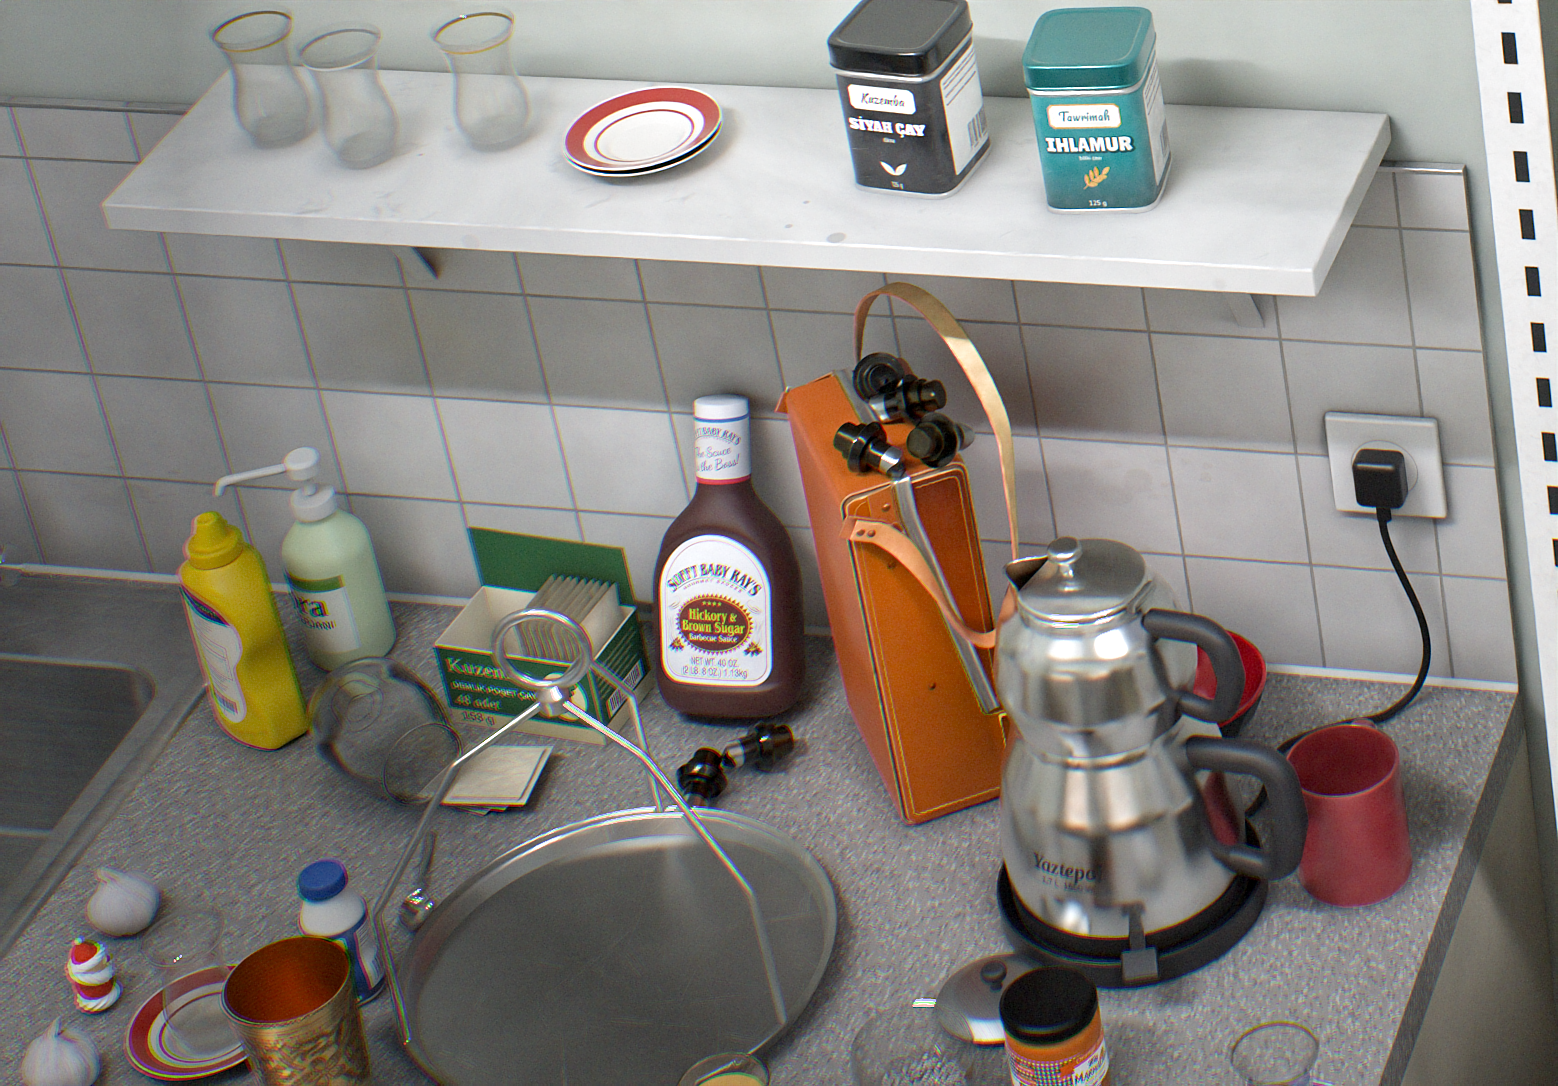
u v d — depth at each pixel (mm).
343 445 3337
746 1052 2869
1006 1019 2782
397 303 3245
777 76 3049
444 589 3388
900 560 2955
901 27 2863
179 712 3300
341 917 2949
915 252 2837
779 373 3179
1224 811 2914
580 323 3206
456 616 3375
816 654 3278
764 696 3177
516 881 3077
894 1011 2917
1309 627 3168
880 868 3049
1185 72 2952
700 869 3065
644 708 3244
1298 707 3155
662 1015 2935
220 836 3168
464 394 3275
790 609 3179
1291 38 2914
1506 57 2329
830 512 2996
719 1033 2912
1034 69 2796
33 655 3391
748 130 2998
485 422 3284
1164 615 2827
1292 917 2954
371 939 2985
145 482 3415
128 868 3148
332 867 2955
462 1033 2942
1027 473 3165
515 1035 2934
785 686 3182
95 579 3477
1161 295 3046
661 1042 2911
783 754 3160
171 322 3318
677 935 3005
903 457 2945
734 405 3168
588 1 3060
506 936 3026
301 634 3378
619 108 3013
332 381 3305
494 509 3329
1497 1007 3119
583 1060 2905
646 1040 2915
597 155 2963
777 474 3231
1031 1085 2794
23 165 3275
